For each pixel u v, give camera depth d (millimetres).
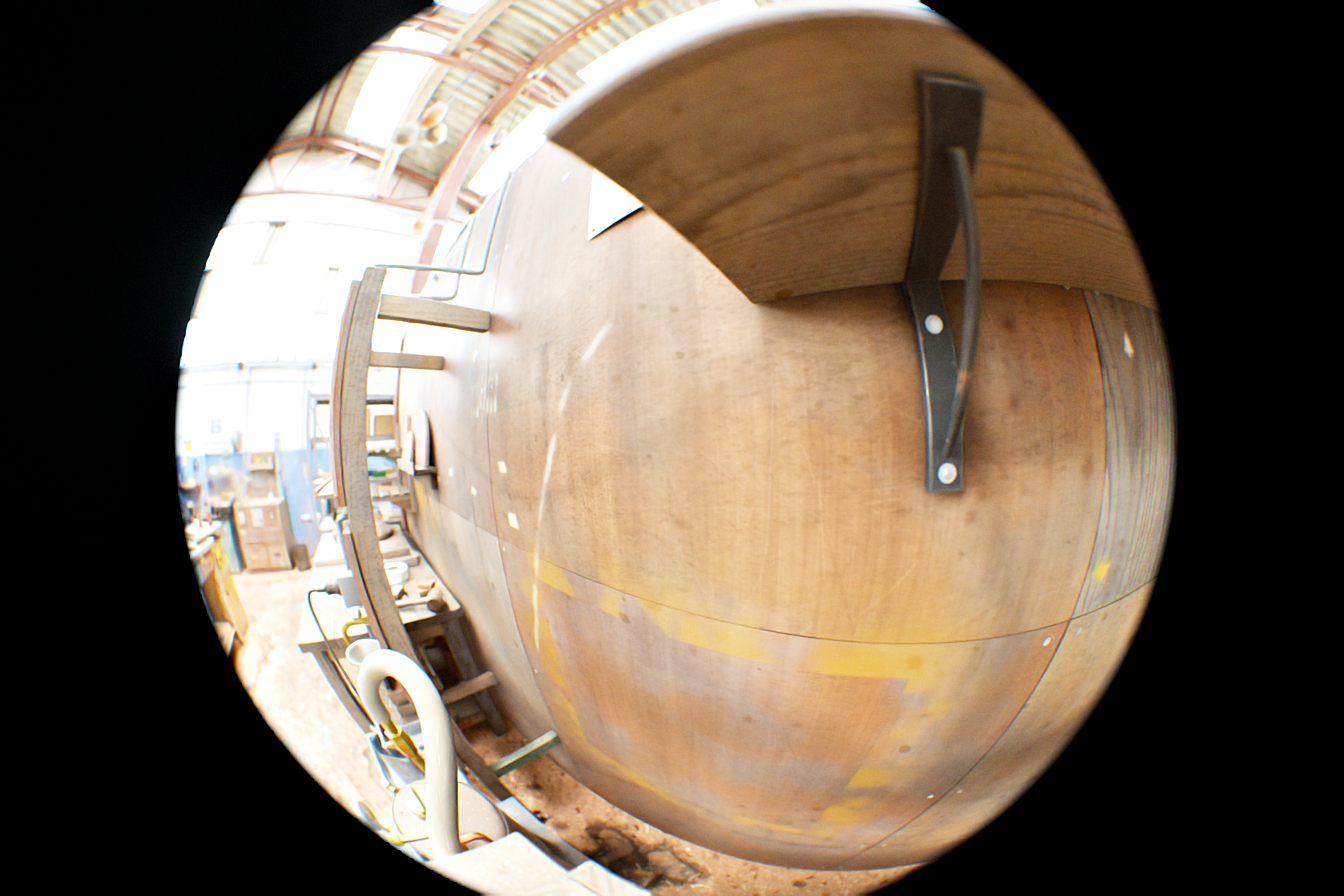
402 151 1965
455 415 739
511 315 537
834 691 226
